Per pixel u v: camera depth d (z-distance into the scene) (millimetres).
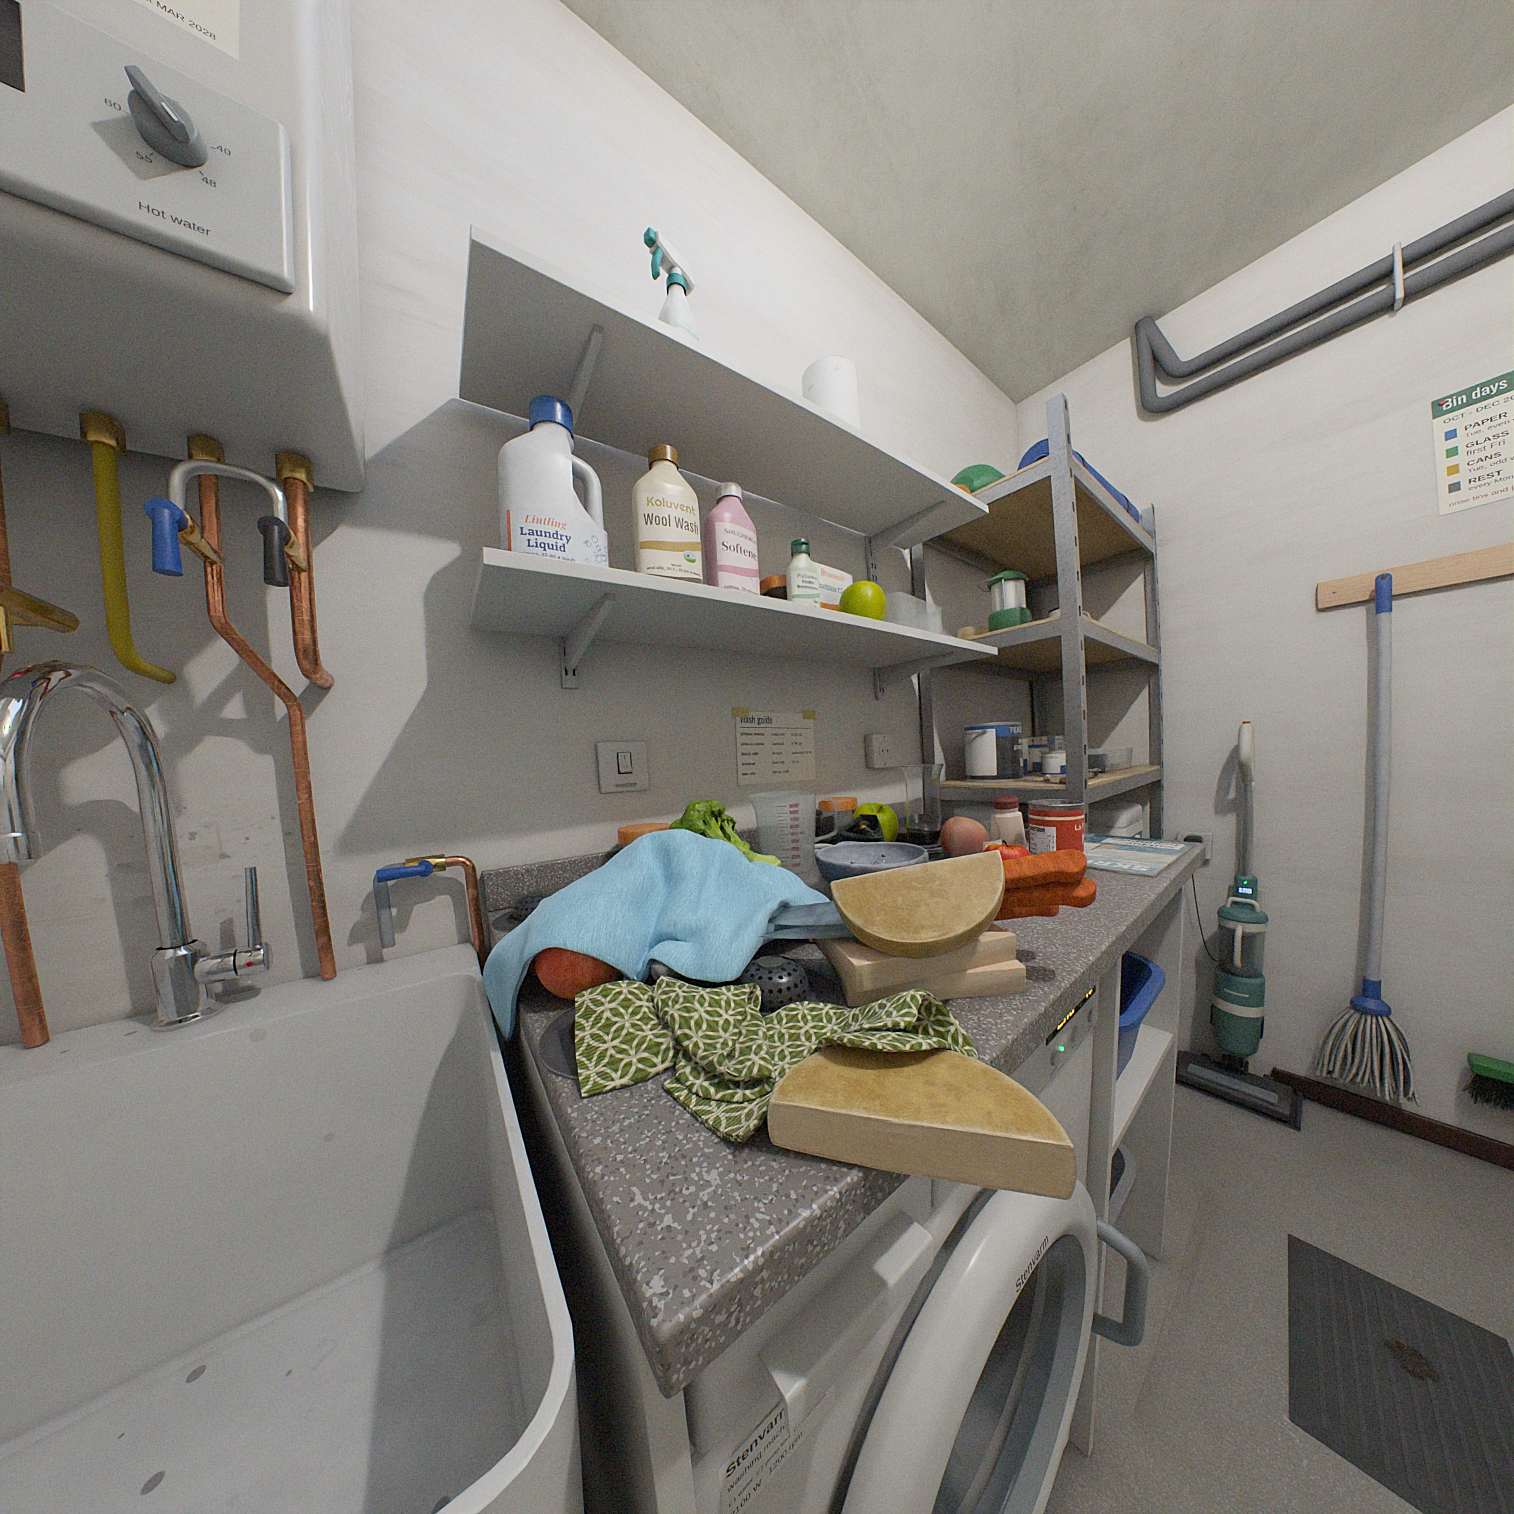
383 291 550
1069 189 961
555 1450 147
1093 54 746
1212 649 1288
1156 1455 578
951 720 1364
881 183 947
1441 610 946
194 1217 379
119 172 247
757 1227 180
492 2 606
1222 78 774
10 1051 369
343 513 537
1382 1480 527
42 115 228
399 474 571
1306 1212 879
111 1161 352
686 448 748
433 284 582
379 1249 457
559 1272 398
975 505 977
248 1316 393
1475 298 861
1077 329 1332
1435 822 978
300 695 519
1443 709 957
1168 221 1024
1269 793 1213
